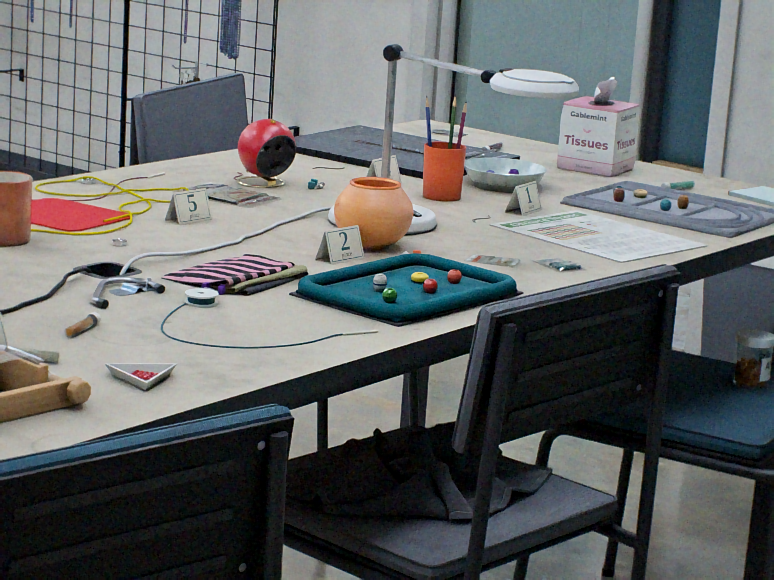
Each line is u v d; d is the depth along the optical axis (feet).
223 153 12.039
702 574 12.438
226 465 6.430
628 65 20.875
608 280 8.522
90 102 20.652
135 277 9.096
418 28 18.290
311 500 8.986
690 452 10.397
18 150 22.062
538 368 8.279
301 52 19.267
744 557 12.756
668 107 22.213
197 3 20.015
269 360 7.982
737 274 15.631
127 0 20.040
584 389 8.615
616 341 8.660
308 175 11.565
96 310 8.525
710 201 11.445
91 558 6.203
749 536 12.207
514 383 8.204
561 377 8.447
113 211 10.310
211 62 20.027
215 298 8.835
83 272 9.108
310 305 8.823
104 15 20.872
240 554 6.647
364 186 9.775
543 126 19.834
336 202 9.873
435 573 8.385
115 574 6.298
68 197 10.607
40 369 7.174
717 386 11.087
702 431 10.338
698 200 11.426
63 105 21.488
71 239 9.715
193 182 11.176
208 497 6.443
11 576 6.011
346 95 19.004
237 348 8.114
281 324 8.498
